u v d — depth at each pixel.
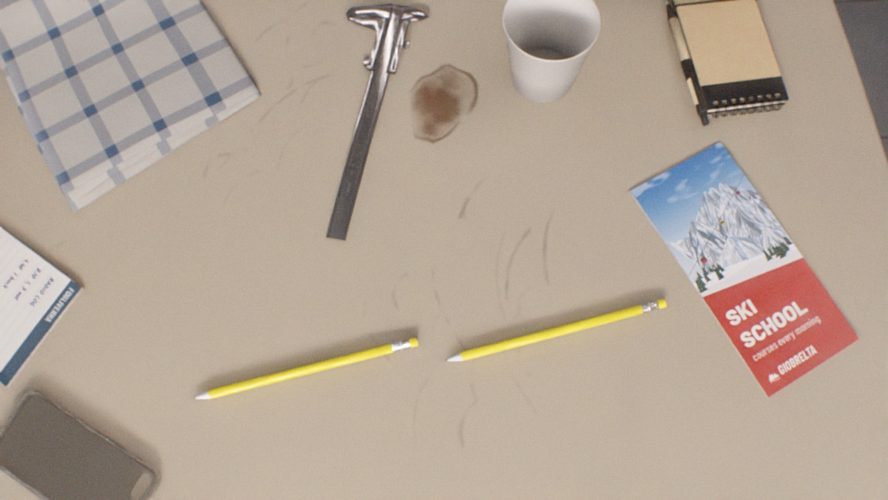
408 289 0.765
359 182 0.793
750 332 0.741
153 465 0.722
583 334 0.747
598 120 0.812
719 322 0.744
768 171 0.791
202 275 0.775
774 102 0.805
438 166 0.801
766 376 0.728
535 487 0.708
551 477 0.710
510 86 0.826
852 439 0.710
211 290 0.770
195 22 0.855
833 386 0.726
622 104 0.817
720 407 0.724
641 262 0.766
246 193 0.799
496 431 0.723
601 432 0.720
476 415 0.728
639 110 0.814
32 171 0.813
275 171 0.805
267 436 0.728
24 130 0.828
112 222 0.794
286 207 0.793
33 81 0.836
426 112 0.819
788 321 0.743
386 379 0.740
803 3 0.849
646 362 0.738
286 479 0.716
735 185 0.785
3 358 0.749
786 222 0.774
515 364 0.741
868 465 0.703
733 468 0.707
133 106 0.823
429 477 0.713
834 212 0.776
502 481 0.710
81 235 0.791
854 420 0.715
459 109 0.820
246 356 0.750
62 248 0.787
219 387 0.735
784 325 0.742
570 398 0.730
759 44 0.818
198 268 0.777
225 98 0.824
